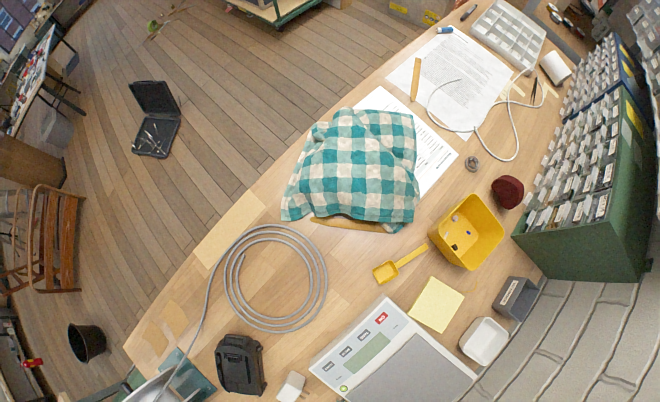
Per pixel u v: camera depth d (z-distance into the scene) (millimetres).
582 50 508
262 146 1400
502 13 525
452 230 397
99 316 1127
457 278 380
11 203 1323
